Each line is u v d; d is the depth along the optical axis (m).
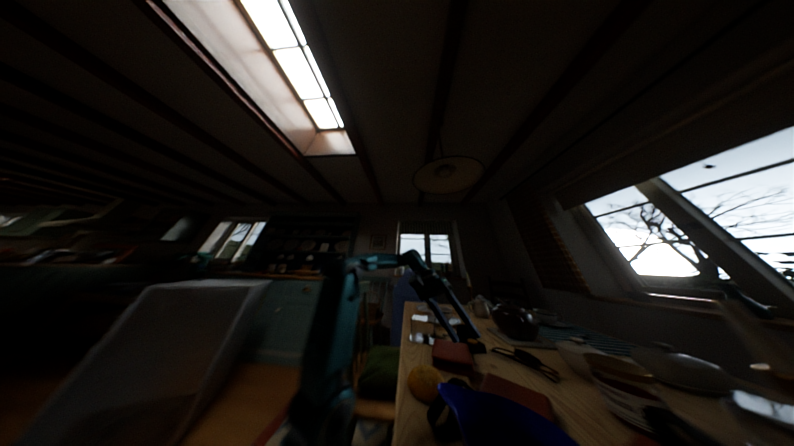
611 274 1.047
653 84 0.695
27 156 1.771
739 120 0.618
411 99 1.002
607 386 0.257
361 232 2.339
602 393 0.263
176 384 0.720
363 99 1.016
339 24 0.705
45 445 0.559
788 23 0.492
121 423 0.630
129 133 1.320
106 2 0.674
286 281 1.606
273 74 1.187
